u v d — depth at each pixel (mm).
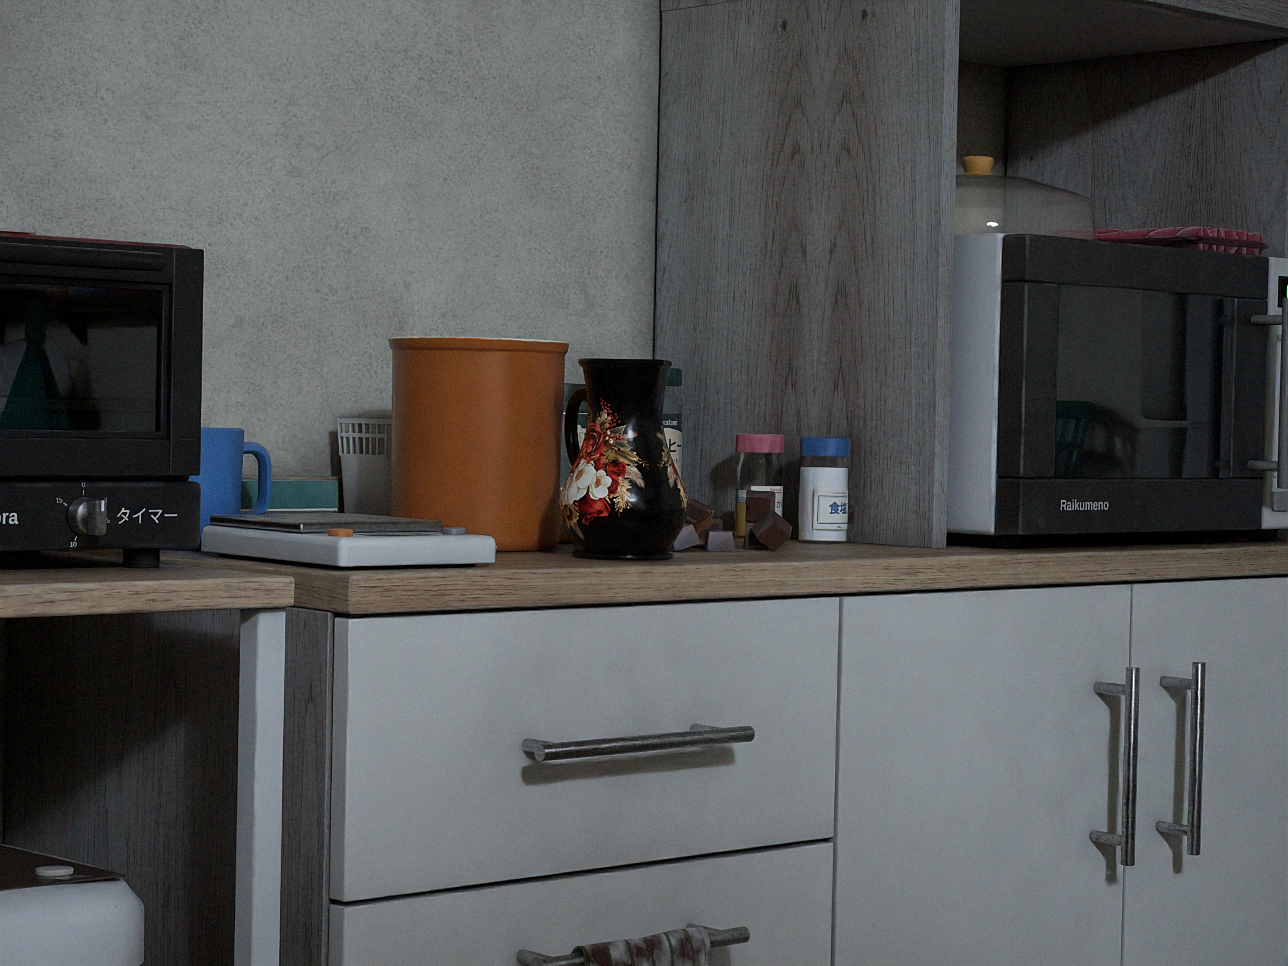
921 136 2257
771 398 2392
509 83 2387
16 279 1658
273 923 1710
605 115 2466
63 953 1620
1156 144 2697
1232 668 2394
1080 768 2251
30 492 1668
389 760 1756
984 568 2151
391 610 1748
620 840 1898
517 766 1831
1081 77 2768
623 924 1903
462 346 2025
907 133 2269
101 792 1957
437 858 1786
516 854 1833
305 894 1763
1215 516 2408
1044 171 2805
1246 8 2490
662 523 1962
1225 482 2417
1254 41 2607
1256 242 2519
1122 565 2273
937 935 2134
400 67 2305
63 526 1685
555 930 1860
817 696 2030
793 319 2371
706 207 2454
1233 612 2392
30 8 2062
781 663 2002
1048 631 2215
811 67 2353
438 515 2036
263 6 2207
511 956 1833
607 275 2475
